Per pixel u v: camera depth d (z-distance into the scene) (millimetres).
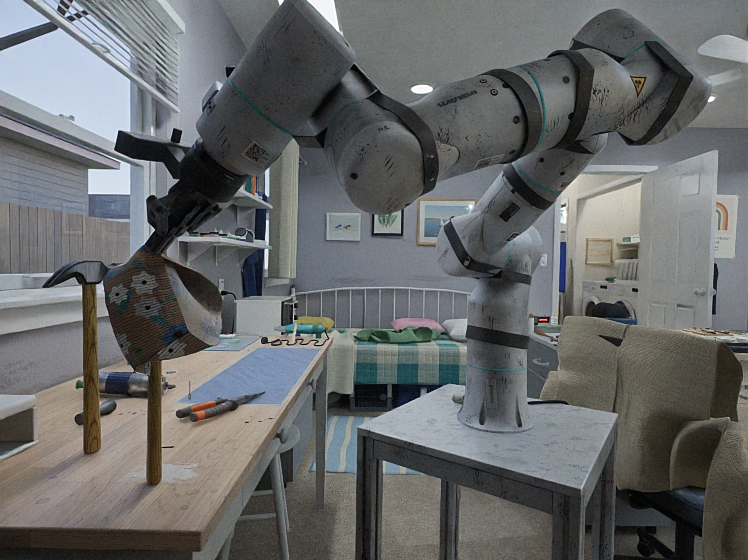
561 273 6017
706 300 3404
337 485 2196
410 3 2276
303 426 2396
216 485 657
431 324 3771
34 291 1165
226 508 632
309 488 2162
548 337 2130
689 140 4165
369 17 2410
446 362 3203
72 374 1249
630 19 587
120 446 791
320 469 1996
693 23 2418
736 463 1037
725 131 4159
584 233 5870
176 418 938
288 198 3185
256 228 2877
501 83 491
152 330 560
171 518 570
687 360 1159
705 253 3422
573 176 714
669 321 3815
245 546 1710
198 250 1956
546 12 2336
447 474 783
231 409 990
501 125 488
